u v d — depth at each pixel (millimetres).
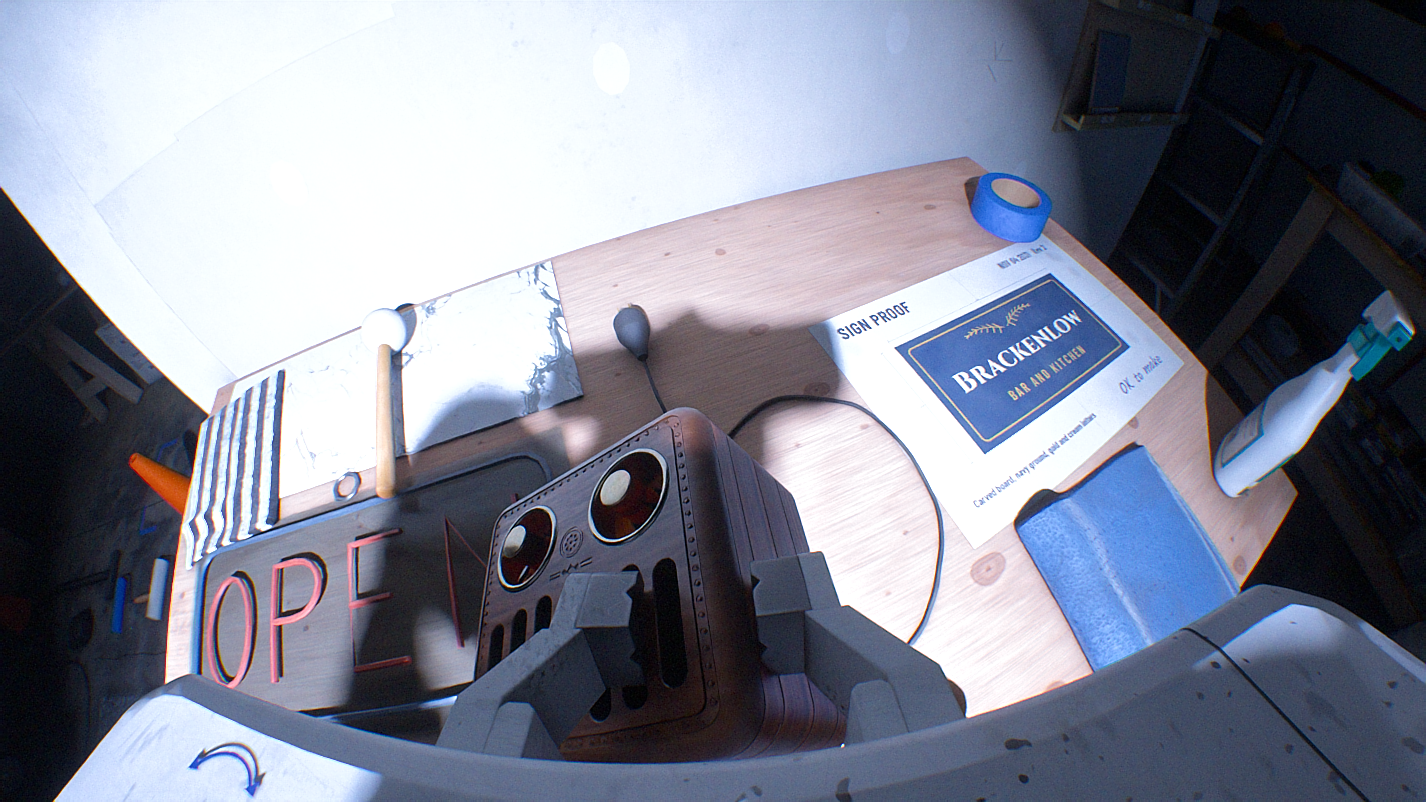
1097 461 379
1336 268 910
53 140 218
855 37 546
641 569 99
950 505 376
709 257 602
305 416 491
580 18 437
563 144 542
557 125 521
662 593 95
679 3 457
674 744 69
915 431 425
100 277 351
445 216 550
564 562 115
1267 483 316
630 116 544
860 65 580
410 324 573
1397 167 519
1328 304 991
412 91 426
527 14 414
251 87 336
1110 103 707
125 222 337
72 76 196
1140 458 361
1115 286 523
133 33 218
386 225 525
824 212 648
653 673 81
